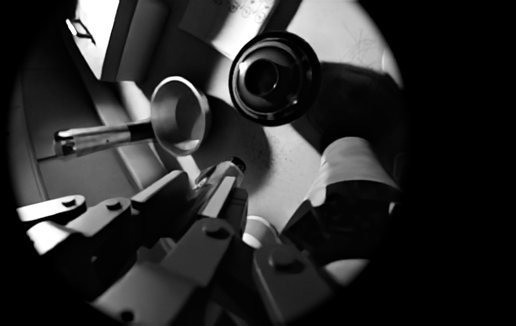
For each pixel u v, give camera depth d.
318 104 0.259
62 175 0.381
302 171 0.292
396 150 0.203
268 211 0.345
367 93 0.217
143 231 0.067
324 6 0.225
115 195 0.423
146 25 0.392
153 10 0.375
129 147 0.516
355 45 0.213
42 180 0.350
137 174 0.471
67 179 0.382
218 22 0.317
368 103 0.218
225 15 0.308
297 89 0.204
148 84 0.506
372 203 0.050
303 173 0.292
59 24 0.757
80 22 0.455
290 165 0.303
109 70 0.414
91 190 0.398
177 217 0.082
